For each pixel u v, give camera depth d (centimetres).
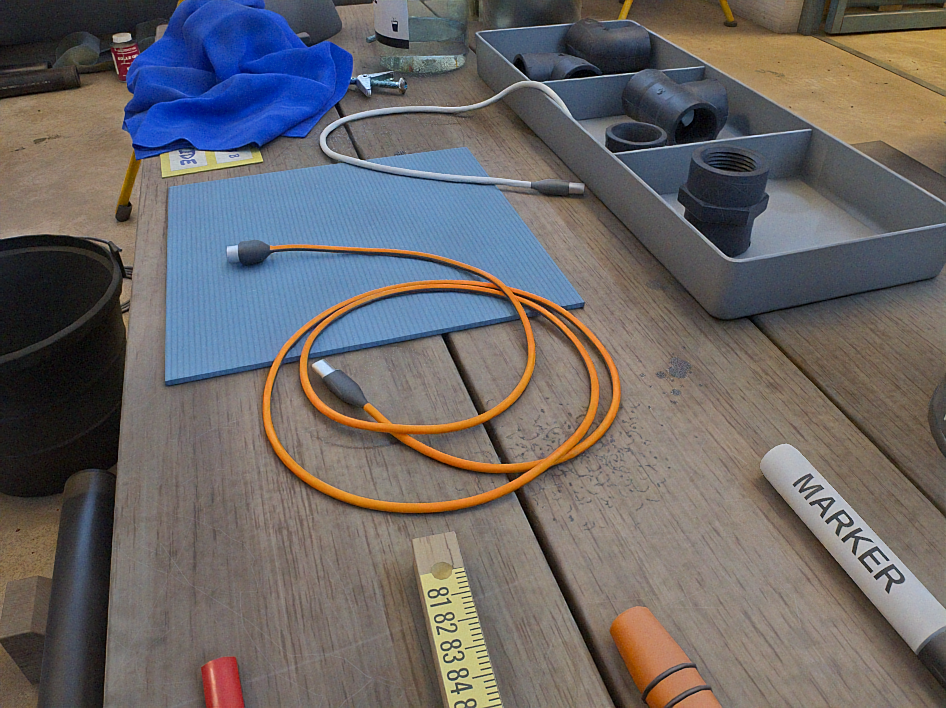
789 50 251.3
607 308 40.5
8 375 81.9
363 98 65.5
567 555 27.9
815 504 27.9
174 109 58.9
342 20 85.7
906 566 27.4
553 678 24.1
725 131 59.2
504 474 31.2
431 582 25.2
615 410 33.6
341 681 24.0
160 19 249.1
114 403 96.8
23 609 73.5
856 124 199.1
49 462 92.7
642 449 32.2
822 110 206.9
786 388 35.3
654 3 299.0
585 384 35.6
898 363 36.8
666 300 41.1
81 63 230.3
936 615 23.9
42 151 184.2
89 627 69.7
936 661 23.2
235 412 34.0
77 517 79.4
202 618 25.7
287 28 66.1
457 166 53.5
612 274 43.1
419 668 24.4
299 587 26.8
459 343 38.0
